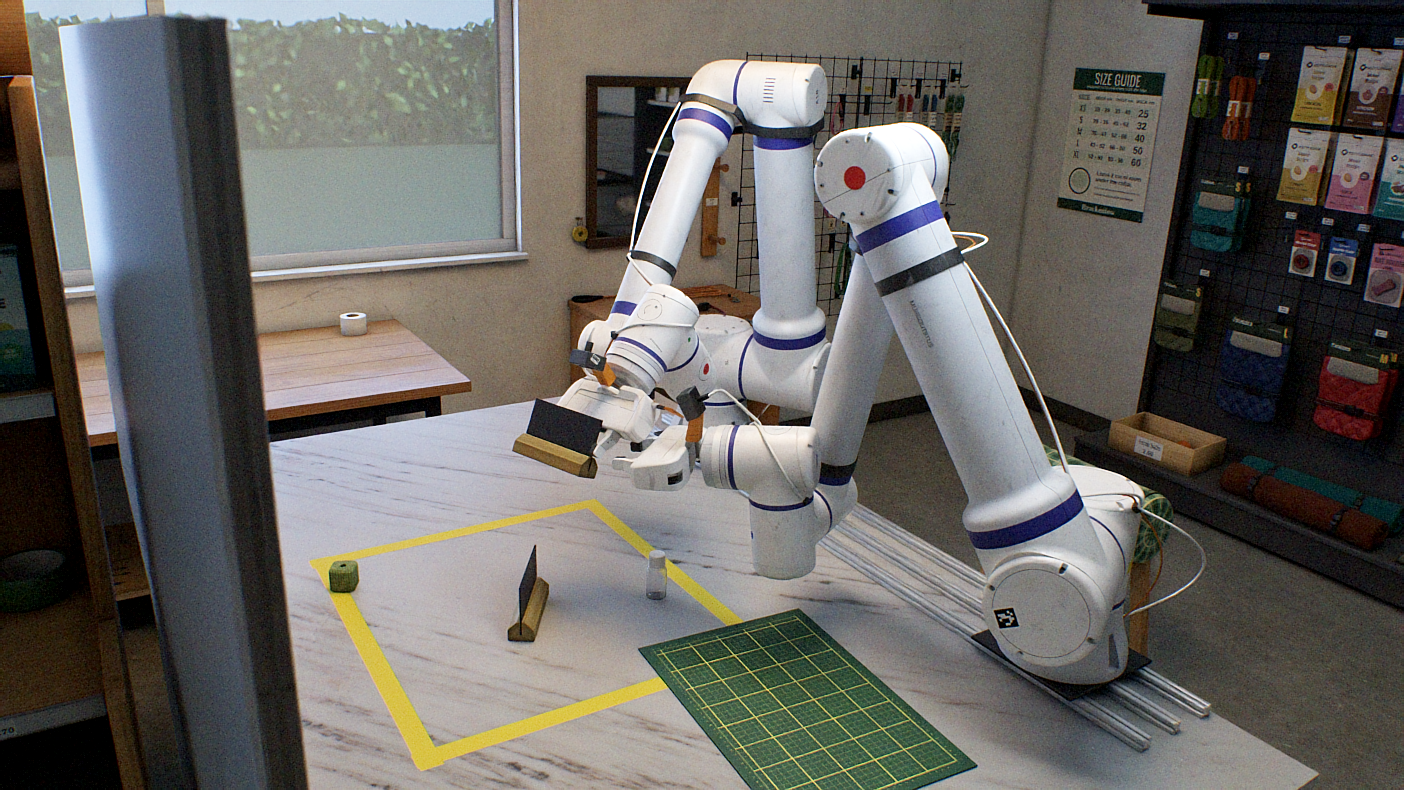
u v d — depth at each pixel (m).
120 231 0.874
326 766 1.321
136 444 1.245
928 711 1.485
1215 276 4.441
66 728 1.475
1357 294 3.937
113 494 3.382
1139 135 4.686
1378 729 2.878
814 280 2.138
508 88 3.749
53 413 1.193
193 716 1.026
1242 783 1.349
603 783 1.315
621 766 1.348
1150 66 4.591
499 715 1.440
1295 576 3.759
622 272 4.173
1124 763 1.384
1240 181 4.068
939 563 1.912
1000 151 5.114
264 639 0.501
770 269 2.100
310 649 1.574
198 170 0.425
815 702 1.493
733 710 1.468
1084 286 5.076
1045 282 5.280
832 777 1.337
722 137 1.965
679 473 1.534
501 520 2.027
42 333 1.398
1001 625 1.351
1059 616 1.307
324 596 1.726
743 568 1.878
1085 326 5.105
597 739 1.399
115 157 0.794
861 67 4.450
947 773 1.351
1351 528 3.634
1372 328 3.858
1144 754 1.404
